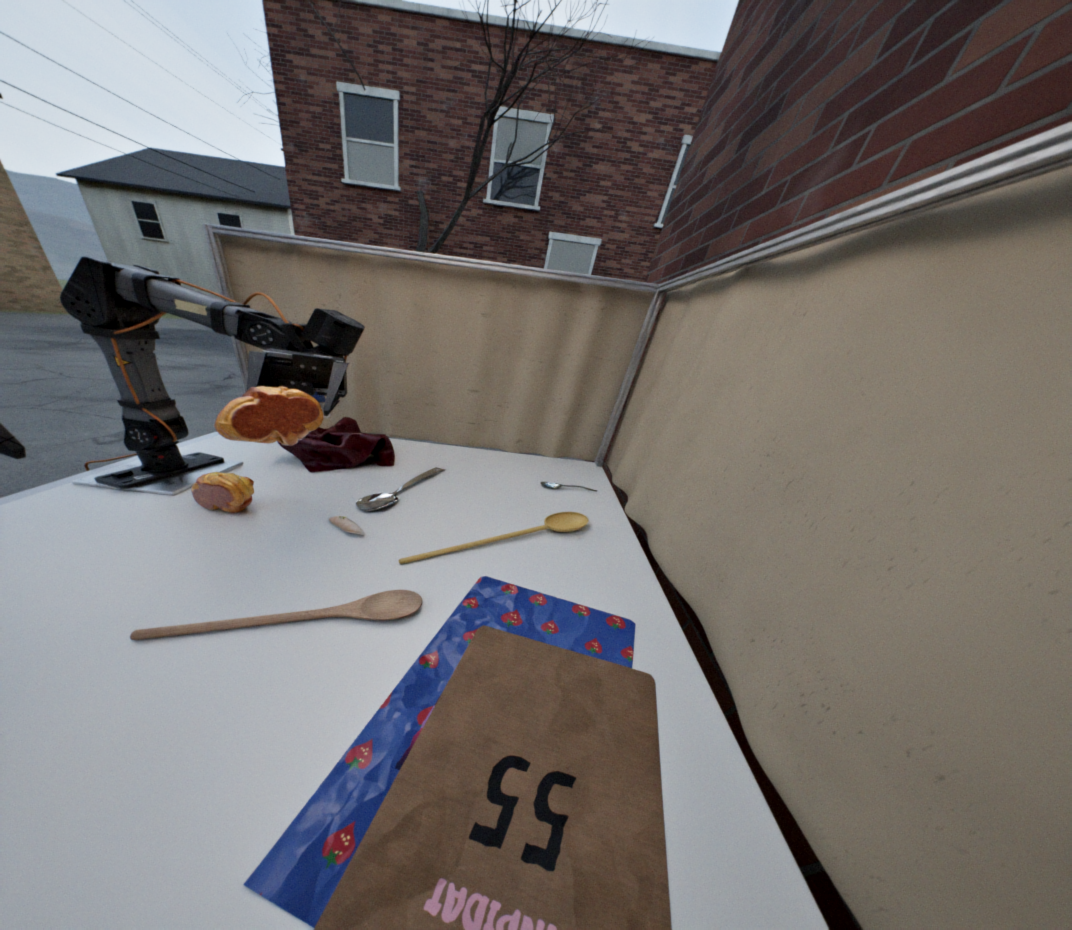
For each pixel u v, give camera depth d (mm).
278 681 365
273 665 380
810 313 404
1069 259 215
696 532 547
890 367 309
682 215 1372
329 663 390
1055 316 217
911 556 265
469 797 293
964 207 272
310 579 506
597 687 400
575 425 1094
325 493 743
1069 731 176
